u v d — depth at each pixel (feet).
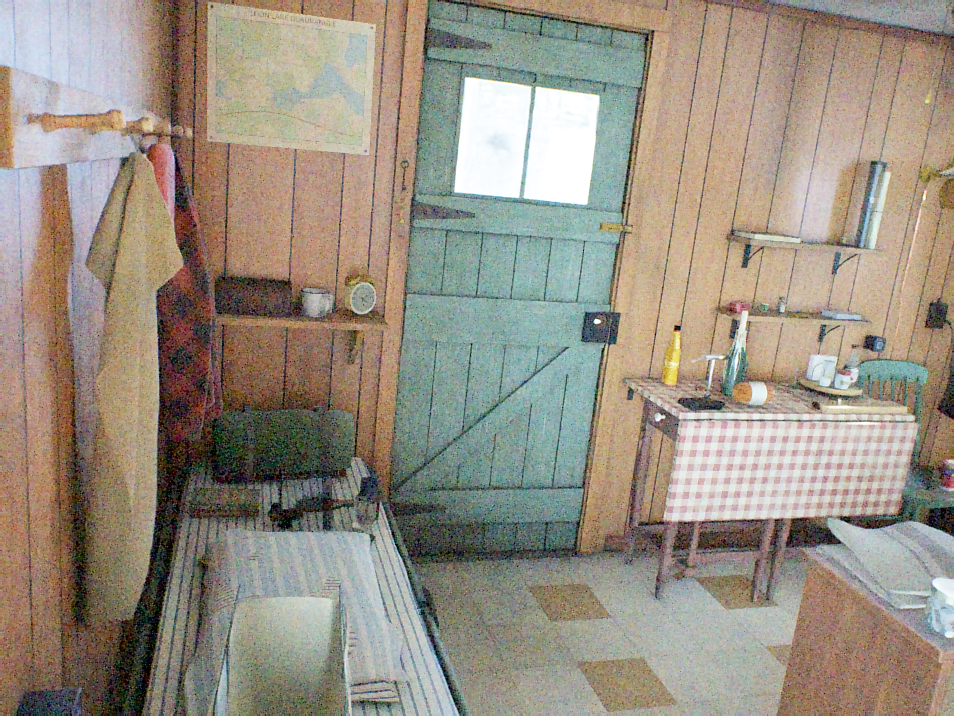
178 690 4.852
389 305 8.898
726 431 8.793
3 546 2.620
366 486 7.136
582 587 9.607
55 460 3.332
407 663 5.347
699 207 9.709
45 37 2.934
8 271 2.571
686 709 7.553
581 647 8.374
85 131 3.365
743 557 9.469
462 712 5.162
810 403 9.652
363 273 8.782
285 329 8.700
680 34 9.099
